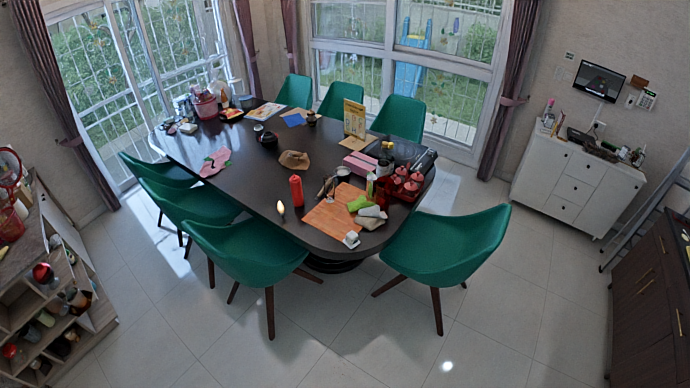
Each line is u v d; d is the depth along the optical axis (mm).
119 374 1339
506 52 2001
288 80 2761
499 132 2389
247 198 1450
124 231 2273
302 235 1257
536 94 2052
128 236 2227
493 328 1597
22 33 1166
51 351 1169
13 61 1245
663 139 1465
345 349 1563
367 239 1233
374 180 1327
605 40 1435
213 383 1382
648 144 1580
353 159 1588
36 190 1427
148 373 1377
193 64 2762
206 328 1641
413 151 1643
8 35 1123
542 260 1959
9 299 1003
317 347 1574
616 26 1321
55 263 1264
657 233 1216
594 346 1385
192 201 1881
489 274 1905
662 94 1319
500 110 2210
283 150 1791
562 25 1592
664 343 818
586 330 1480
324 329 1661
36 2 1120
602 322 1497
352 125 1833
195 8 2446
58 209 1831
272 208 1390
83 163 2008
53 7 1325
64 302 1320
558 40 1680
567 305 1645
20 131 1502
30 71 1401
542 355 1415
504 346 1499
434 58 2489
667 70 1207
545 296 1723
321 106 2576
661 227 1189
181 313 1709
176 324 1646
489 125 2508
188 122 2217
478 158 2778
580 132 1869
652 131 1509
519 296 1748
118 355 1432
